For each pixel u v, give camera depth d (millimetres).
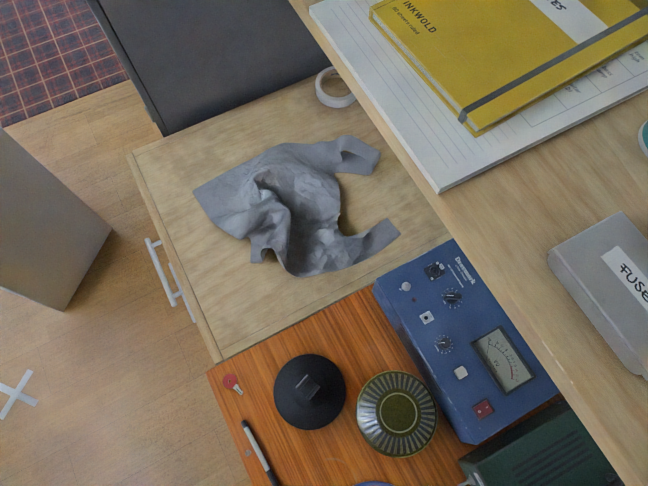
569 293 306
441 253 781
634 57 375
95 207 1899
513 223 325
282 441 743
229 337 807
